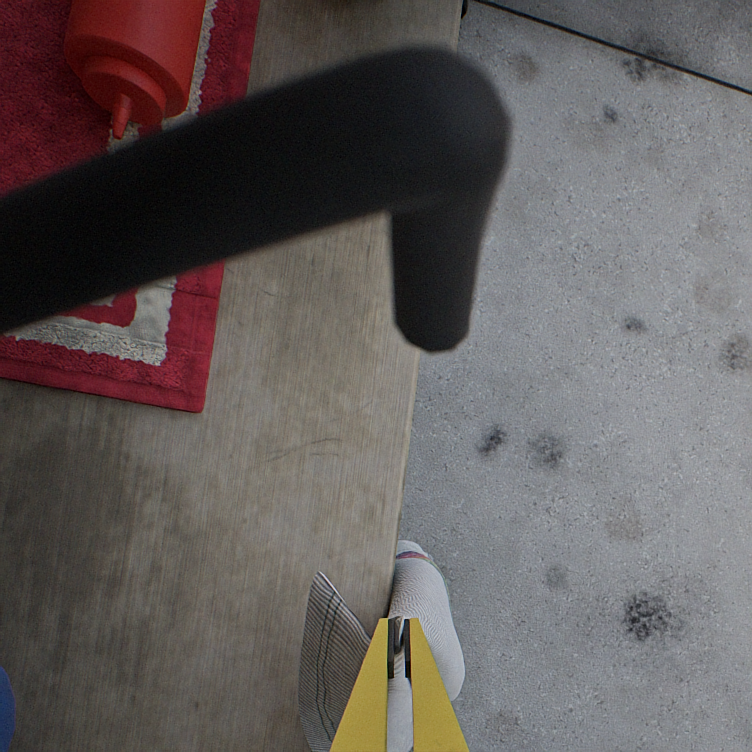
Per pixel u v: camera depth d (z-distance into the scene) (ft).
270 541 1.466
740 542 5.044
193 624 1.416
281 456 1.483
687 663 4.868
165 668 1.397
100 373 1.386
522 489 4.632
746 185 5.263
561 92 4.904
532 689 4.559
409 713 1.323
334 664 1.038
